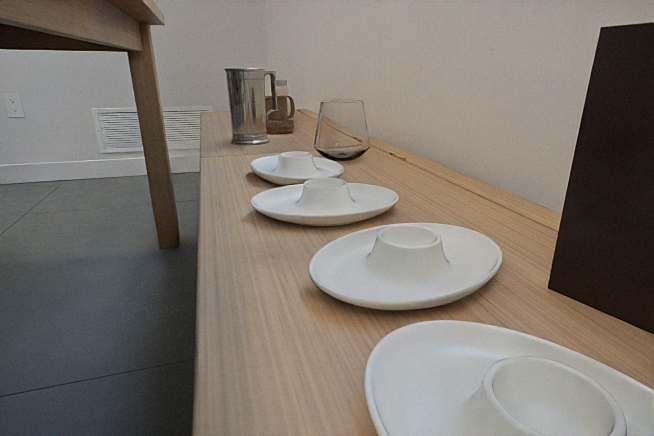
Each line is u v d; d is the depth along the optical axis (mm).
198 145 2503
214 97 2451
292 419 194
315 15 1391
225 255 360
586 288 281
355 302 259
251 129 849
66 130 2302
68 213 1840
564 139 468
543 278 319
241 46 2405
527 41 507
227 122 1197
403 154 759
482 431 161
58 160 2337
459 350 226
